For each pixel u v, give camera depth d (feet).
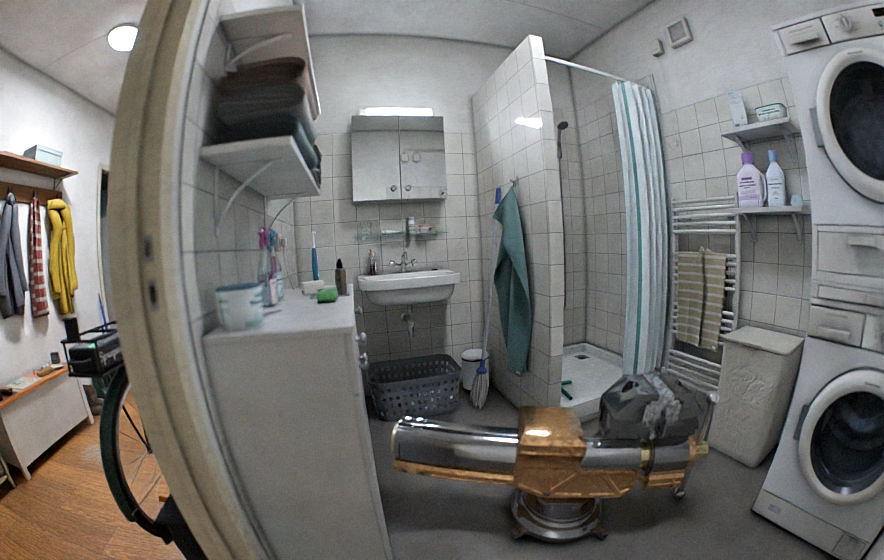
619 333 7.591
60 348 4.395
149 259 1.514
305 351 2.277
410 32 6.691
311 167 3.377
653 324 5.869
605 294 8.038
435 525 3.477
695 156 4.939
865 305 1.368
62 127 3.995
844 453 1.718
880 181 1.015
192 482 1.632
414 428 3.596
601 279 8.150
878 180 1.037
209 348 2.064
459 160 7.467
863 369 1.337
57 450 2.926
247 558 1.806
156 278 1.541
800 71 1.593
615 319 7.717
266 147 2.207
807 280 3.060
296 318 2.647
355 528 2.506
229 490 1.951
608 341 8.002
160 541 2.320
